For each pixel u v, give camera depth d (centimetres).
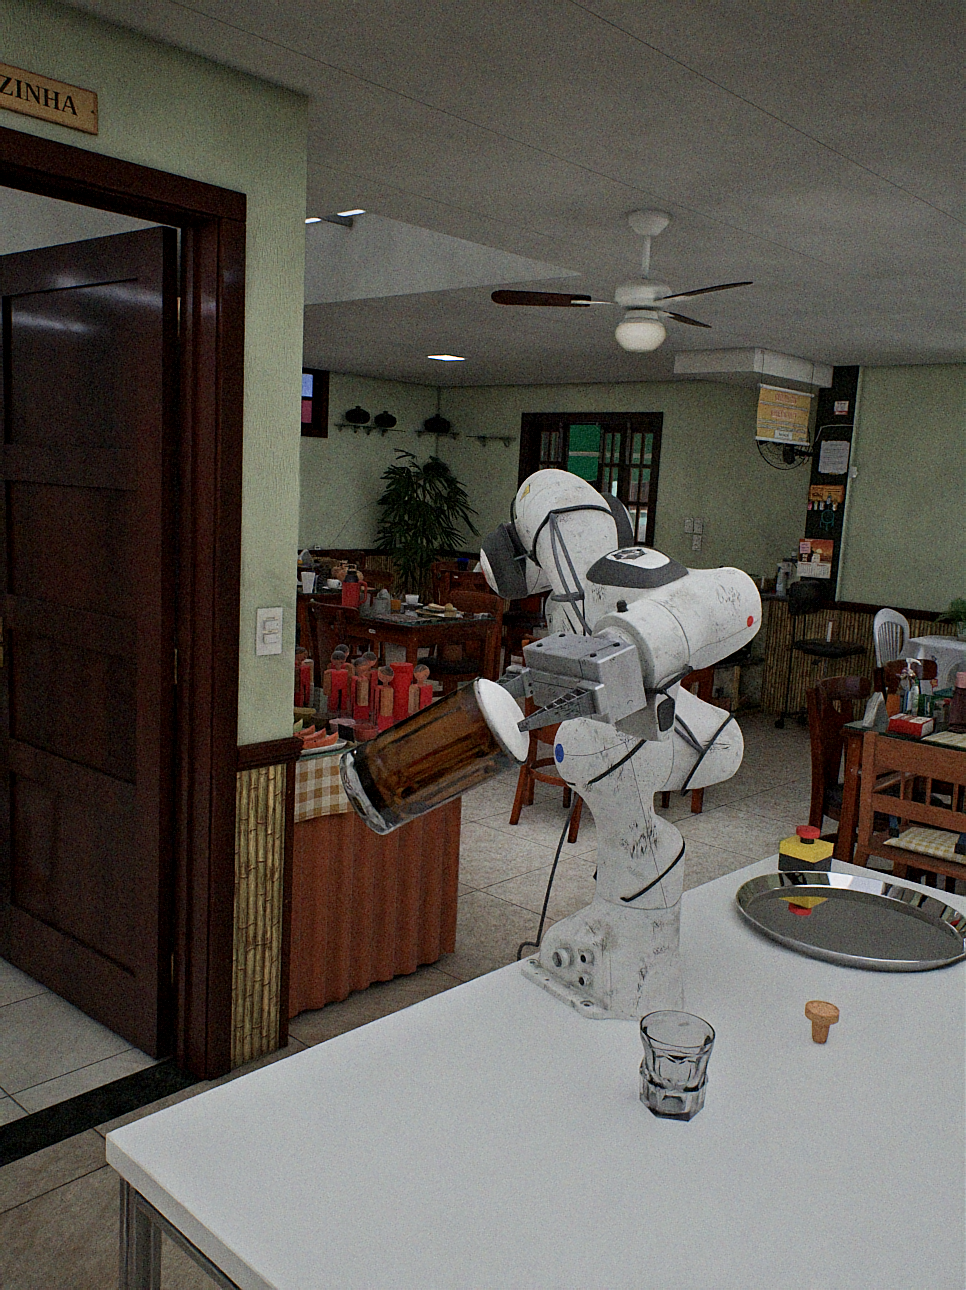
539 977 145.9
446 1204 101.0
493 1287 91.1
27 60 214.7
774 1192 105.4
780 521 830.0
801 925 170.6
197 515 263.6
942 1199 105.9
